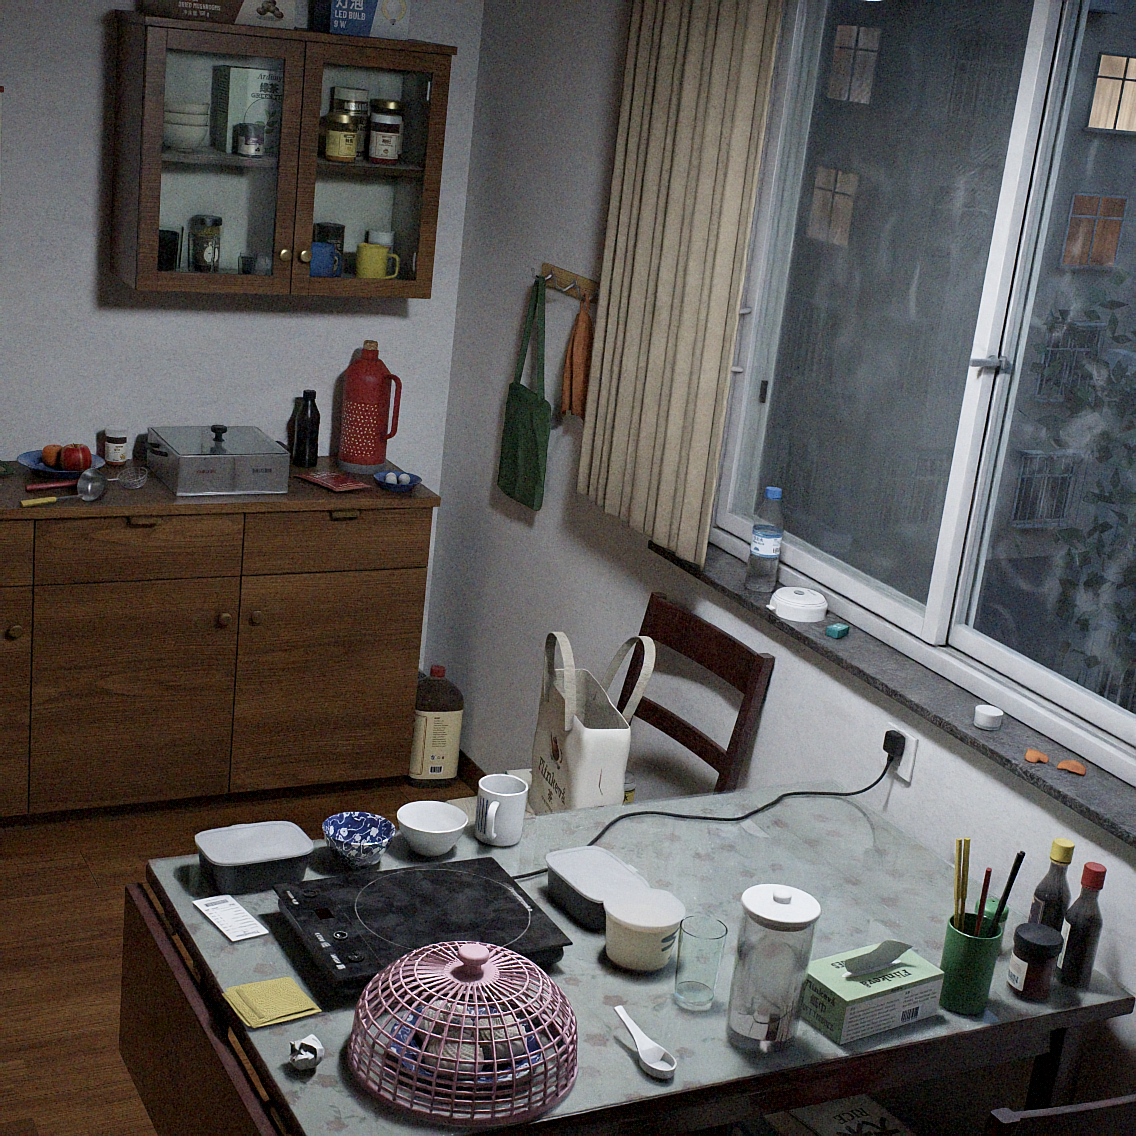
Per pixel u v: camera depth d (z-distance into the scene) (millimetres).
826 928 2824
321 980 2514
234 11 4161
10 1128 3322
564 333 4369
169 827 4547
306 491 4513
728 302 3539
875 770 3353
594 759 3528
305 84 4250
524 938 2587
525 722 4654
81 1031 3646
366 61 4300
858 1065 2489
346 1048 2361
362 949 2507
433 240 4523
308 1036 2306
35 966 3859
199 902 2674
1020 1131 2154
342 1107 2236
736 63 3472
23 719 4292
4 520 4120
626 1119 2321
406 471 5010
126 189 4267
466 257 4847
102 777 4432
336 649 4616
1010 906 3040
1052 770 2957
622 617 4177
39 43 4222
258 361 4713
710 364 3592
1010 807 3029
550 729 3708
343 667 4642
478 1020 2425
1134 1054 2802
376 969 2461
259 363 4716
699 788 3909
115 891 4206
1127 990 2809
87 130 4333
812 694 3521
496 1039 2331
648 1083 2360
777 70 3735
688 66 3601
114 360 4539
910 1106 3305
